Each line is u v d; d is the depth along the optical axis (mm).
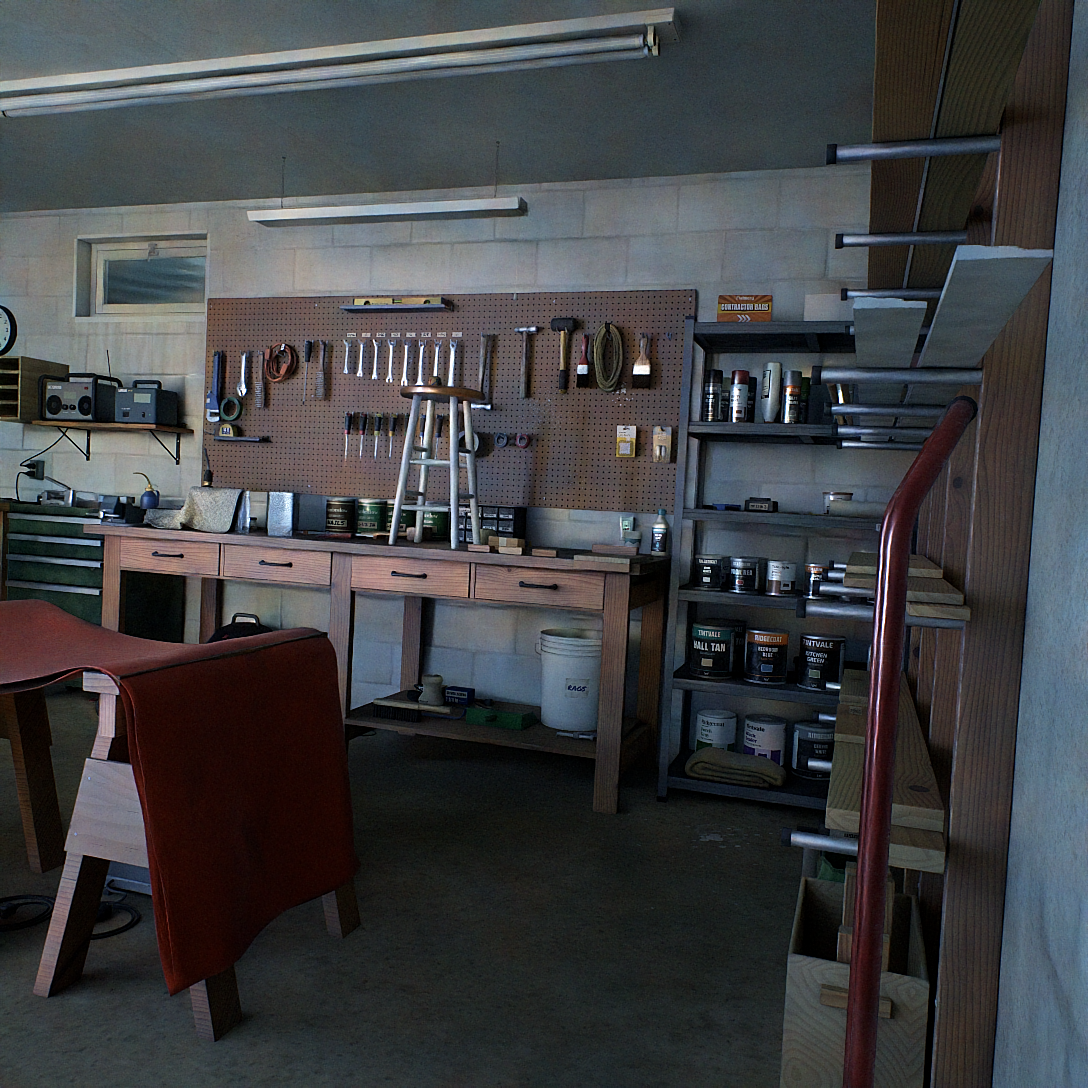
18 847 2798
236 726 2105
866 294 2571
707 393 3530
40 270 4989
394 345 4318
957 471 2020
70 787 3358
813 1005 1715
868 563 2333
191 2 2738
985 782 1534
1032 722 1398
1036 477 1502
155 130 3748
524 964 2250
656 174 3930
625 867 2884
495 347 4178
